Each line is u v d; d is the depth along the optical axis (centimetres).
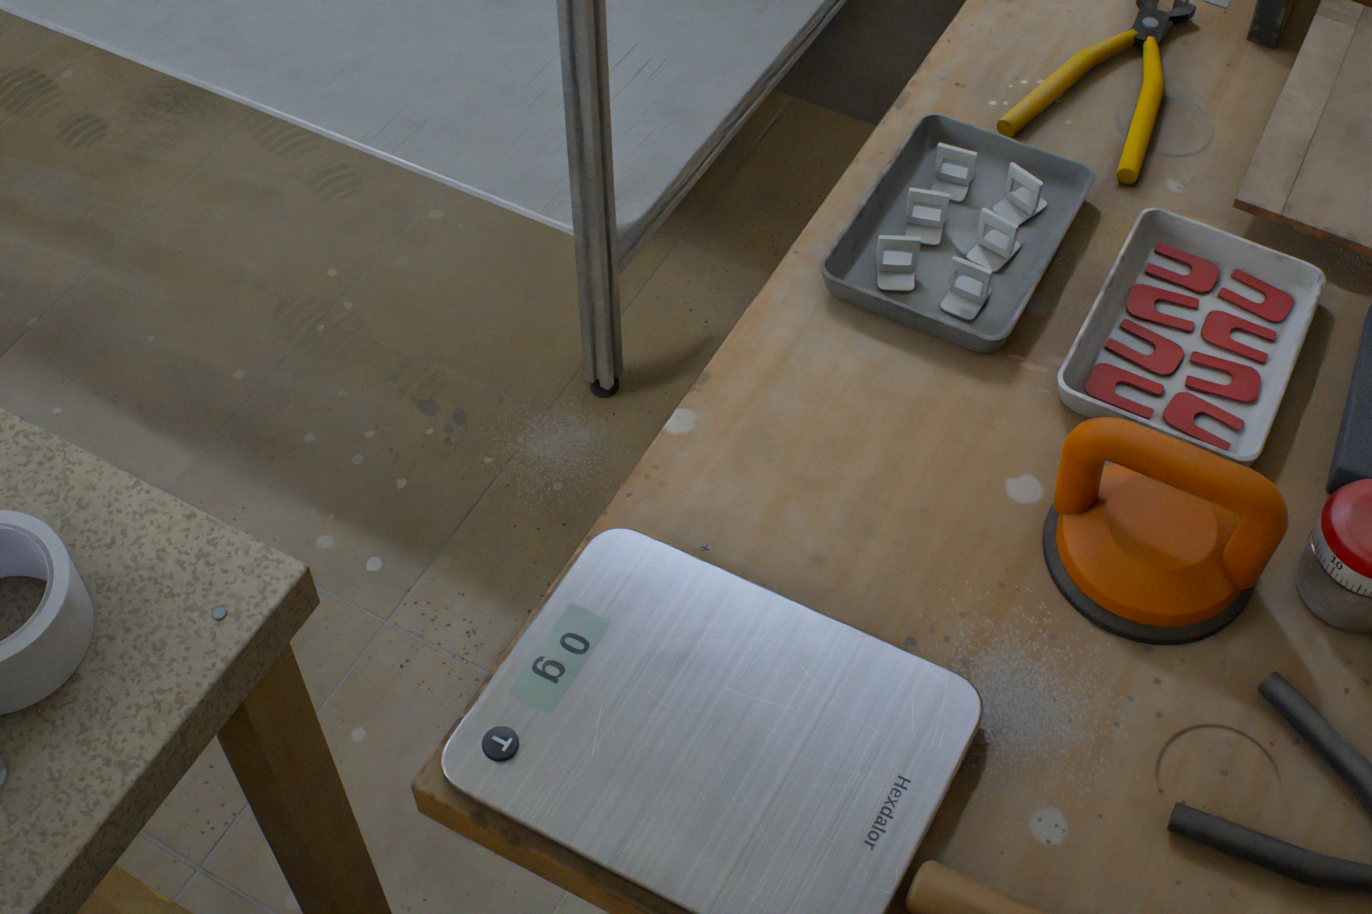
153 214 219.2
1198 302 97.1
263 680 89.2
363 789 165.4
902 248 97.2
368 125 195.1
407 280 210.7
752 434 91.6
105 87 236.8
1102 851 75.6
